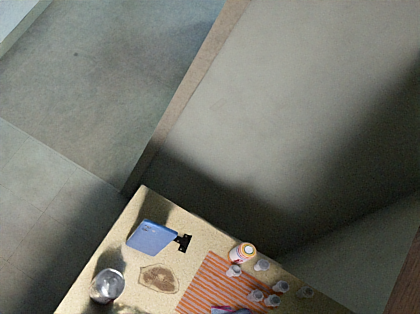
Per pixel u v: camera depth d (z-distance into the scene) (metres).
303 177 1.322
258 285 0.984
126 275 0.991
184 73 2.302
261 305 0.969
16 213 2.022
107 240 1.019
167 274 0.992
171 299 0.973
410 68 0.909
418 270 0.442
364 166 1.164
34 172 2.096
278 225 1.574
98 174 2.095
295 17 0.965
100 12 2.441
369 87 0.991
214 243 1.018
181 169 1.652
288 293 0.979
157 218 1.039
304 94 1.101
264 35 1.040
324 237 1.455
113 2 2.467
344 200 1.298
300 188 1.365
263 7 0.990
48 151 2.136
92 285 0.924
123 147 2.146
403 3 0.828
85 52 2.344
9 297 1.888
